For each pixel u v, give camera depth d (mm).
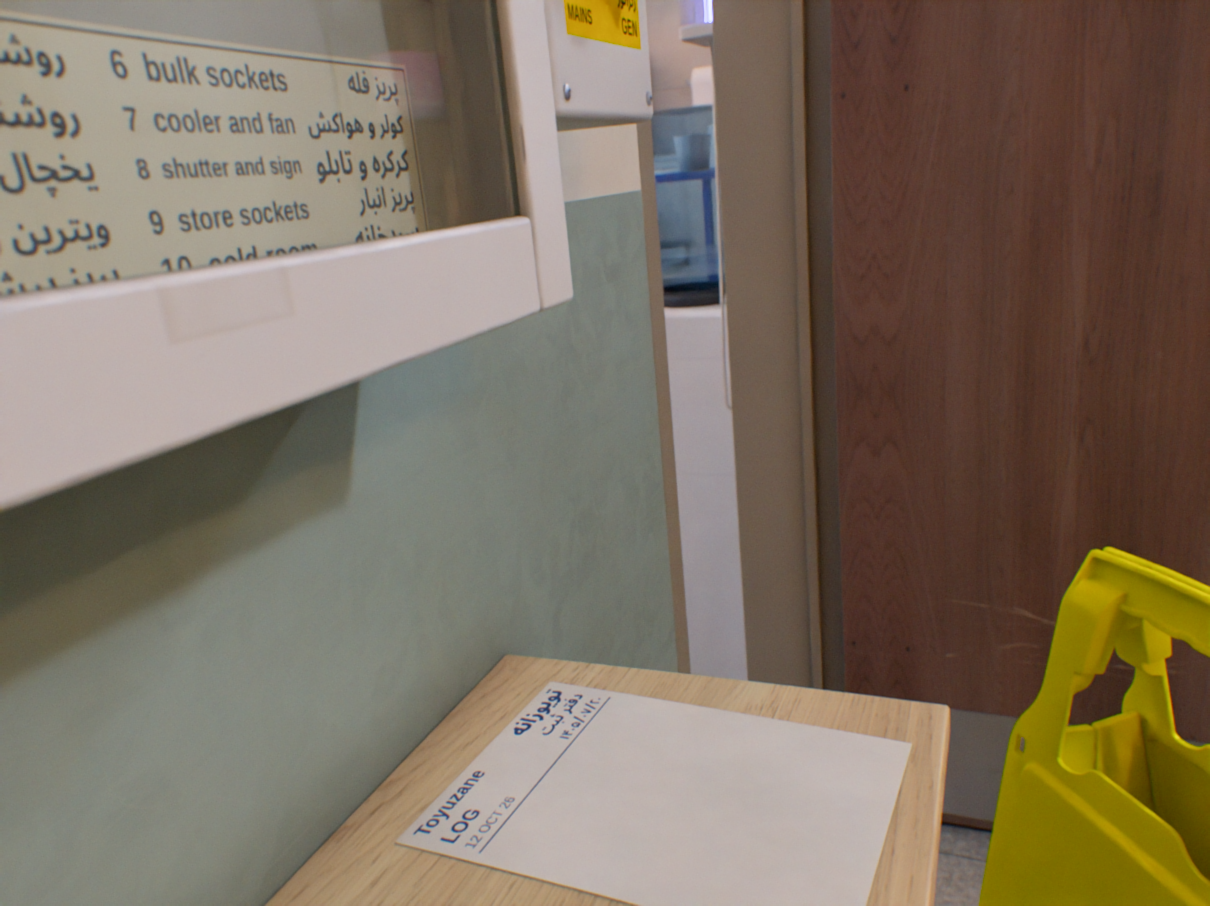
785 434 1871
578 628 741
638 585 860
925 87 1581
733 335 1852
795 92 1681
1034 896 798
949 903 1750
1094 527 1679
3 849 328
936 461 1739
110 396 221
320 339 284
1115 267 1559
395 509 516
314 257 282
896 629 1855
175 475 383
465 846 456
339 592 476
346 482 478
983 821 1903
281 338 269
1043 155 1550
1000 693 1819
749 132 1739
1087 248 1565
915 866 422
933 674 1854
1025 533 1721
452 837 463
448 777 509
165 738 383
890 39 1580
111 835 364
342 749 482
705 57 3661
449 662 570
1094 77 1501
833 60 1617
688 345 2169
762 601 1989
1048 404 1648
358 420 486
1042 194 1565
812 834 443
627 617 837
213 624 403
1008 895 828
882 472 1779
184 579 389
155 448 232
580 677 595
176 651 386
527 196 405
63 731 344
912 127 1603
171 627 384
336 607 474
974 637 1806
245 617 419
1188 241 1518
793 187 1738
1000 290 1625
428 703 551
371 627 500
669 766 500
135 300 226
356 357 300
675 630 961
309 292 280
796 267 1775
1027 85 1533
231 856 418
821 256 1754
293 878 449
